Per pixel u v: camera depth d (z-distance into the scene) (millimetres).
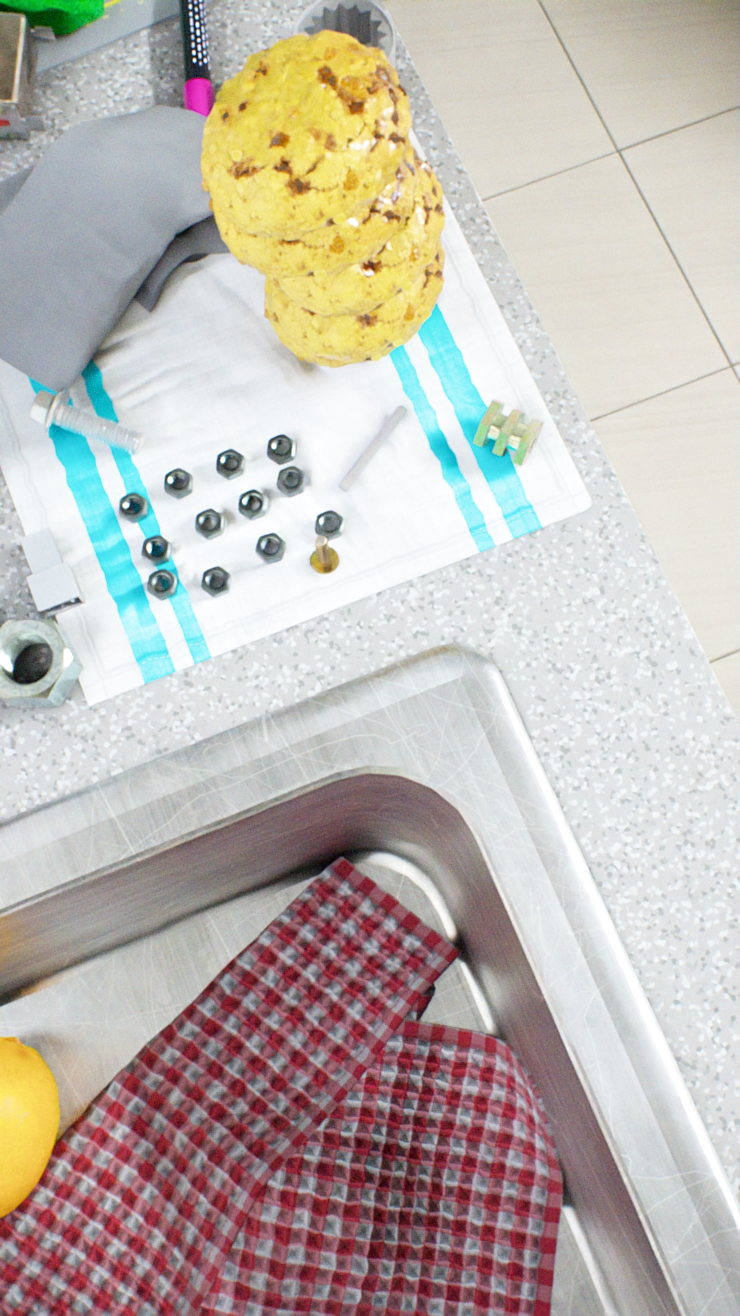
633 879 574
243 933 735
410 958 725
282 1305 659
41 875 572
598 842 578
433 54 1747
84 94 674
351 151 486
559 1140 666
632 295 1658
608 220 1685
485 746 586
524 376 633
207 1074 704
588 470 622
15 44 644
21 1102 656
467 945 723
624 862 576
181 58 679
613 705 593
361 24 633
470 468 621
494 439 611
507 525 614
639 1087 550
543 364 635
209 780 582
